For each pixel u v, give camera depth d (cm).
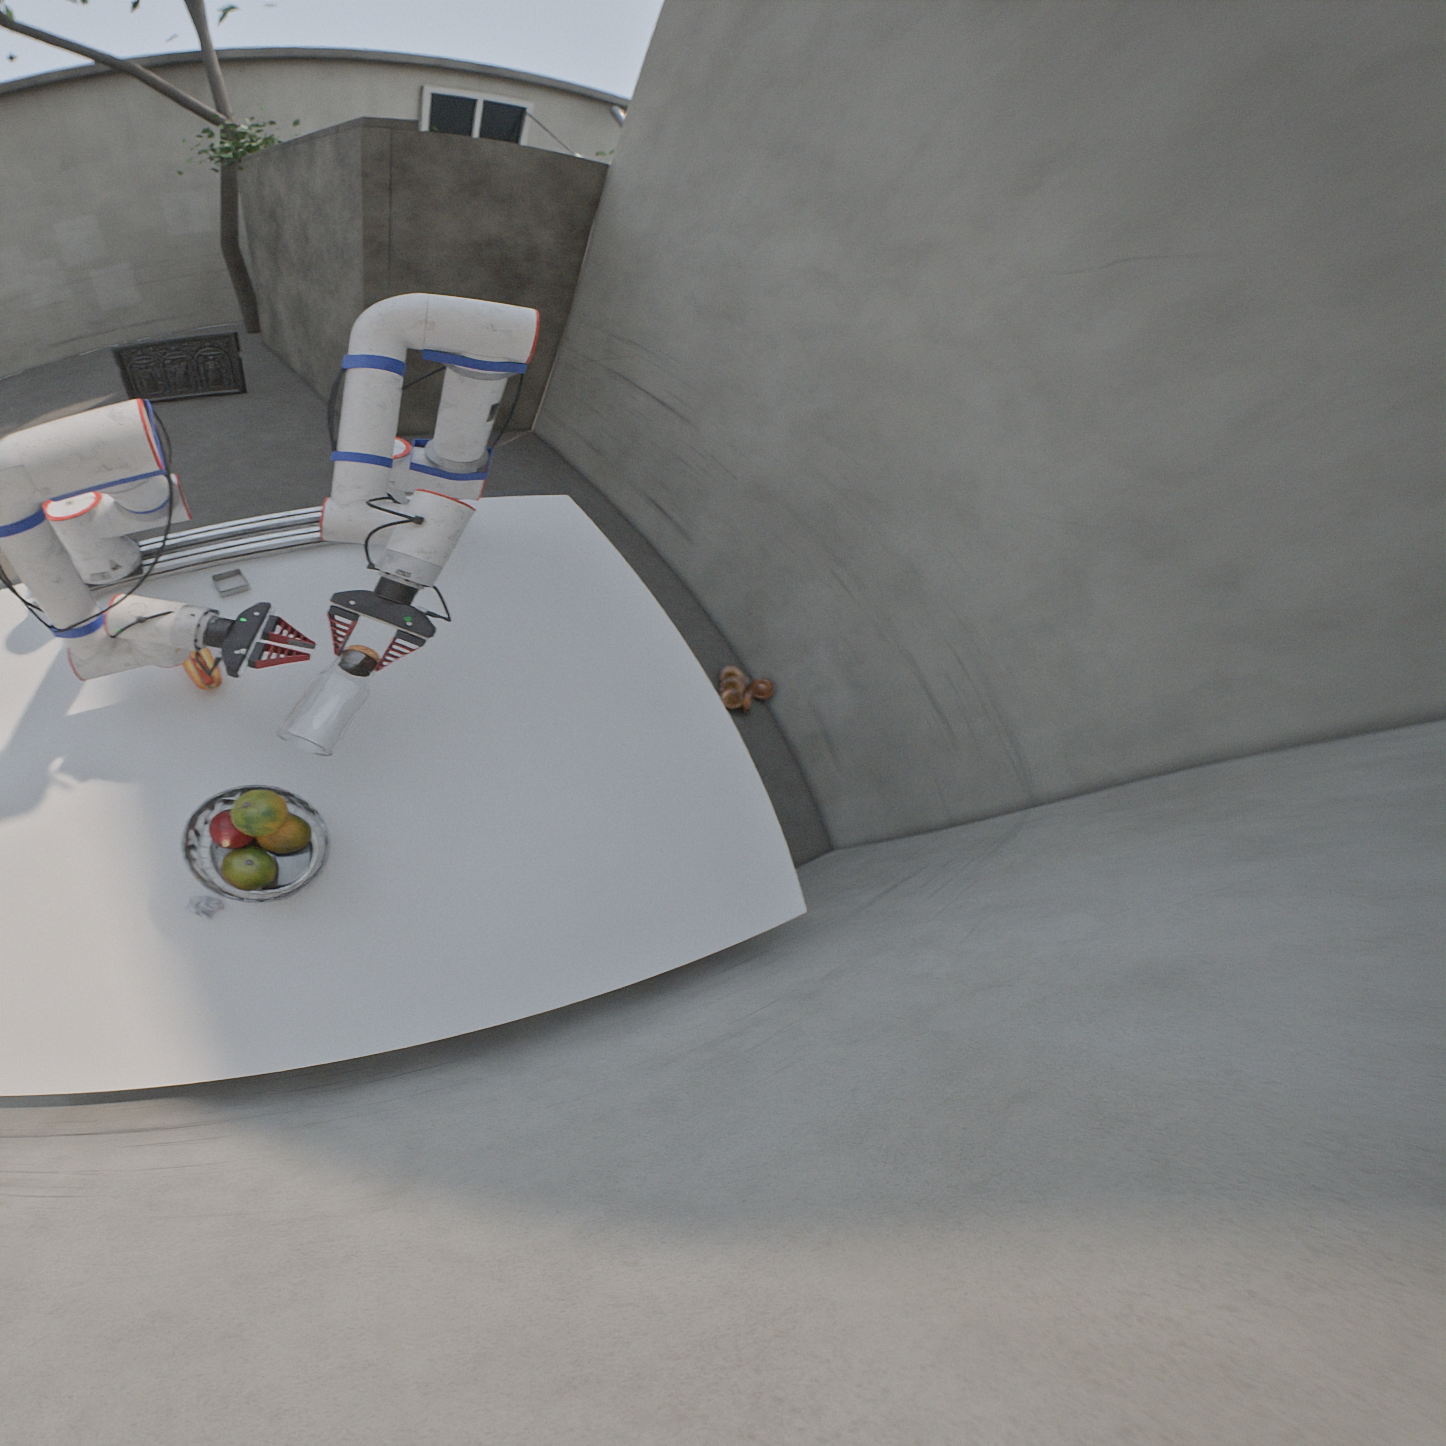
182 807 89.4
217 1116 80.6
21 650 100.5
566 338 140.6
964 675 74.6
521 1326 17.2
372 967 80.9
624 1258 21.8
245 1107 83.4
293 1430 8.9
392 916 82.8
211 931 83.7
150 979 82.0
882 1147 17.9
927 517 60.4
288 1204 45.5
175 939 83.6
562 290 107.7
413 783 88.4
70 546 87.0
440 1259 29.5
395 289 116.1
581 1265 22.9
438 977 79.8
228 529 101.2
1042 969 19.4
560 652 93.8
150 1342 19.8
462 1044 94.6
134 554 96.5
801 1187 19.8
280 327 218.2
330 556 102.4
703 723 88.5
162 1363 16.8
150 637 70.6
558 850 84.0
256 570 102.2
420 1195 42.5
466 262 96.3
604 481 195.6
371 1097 77.2
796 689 150.8
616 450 173.9
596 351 133.4
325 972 81.0
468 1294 23.2
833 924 79.2
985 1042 19.0
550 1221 31.1
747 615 159.9
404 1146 56.0
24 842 89.3
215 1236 39.5
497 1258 27.6
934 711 91.1
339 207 71.4
